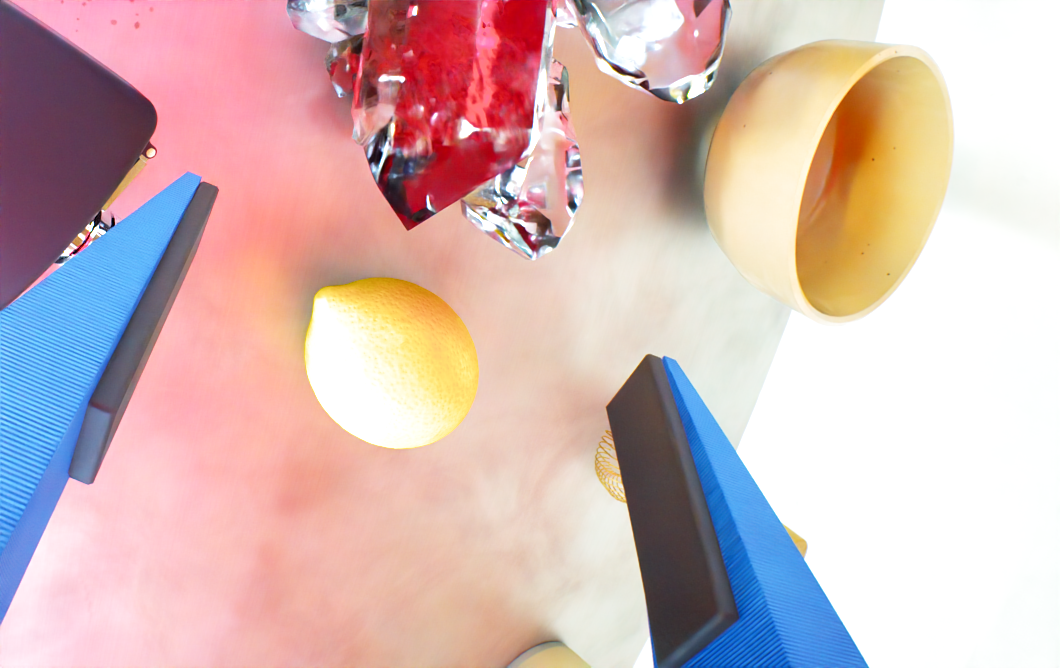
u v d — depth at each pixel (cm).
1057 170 39.8
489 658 40.9
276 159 29.3
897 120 33.2
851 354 51.4
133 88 25.0
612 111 33.4
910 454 46.0
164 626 33.5
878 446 48.3
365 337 26.9
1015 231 41.9
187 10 26.9
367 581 36.3
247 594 34.3
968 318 43.8
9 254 24.3
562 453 37.9
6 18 21.8
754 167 30.0
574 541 40.2
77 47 24.2
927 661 41.1
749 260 31.4
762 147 29.8
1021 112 42.3
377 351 26.7
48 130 23.4
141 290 6.2
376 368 26.7
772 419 57.0
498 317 34.3
